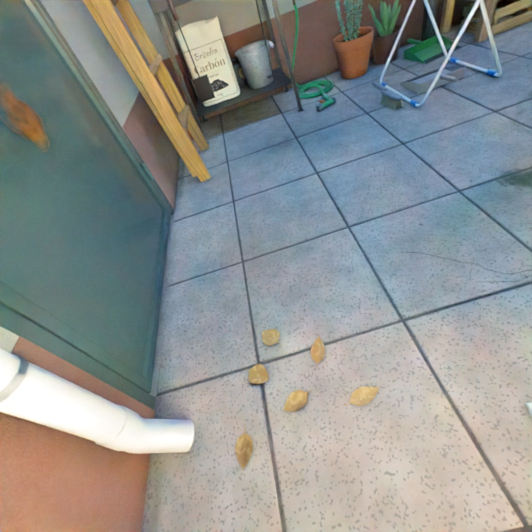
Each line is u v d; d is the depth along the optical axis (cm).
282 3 186.2
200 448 70.9
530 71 144.9
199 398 79.2
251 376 79.1
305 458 64.1
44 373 44.4
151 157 138.5
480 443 58.5
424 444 60.5
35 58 81.5
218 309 97.8
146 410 76.7
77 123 90.4
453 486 55.5
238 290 101.1
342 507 57.5
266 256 108.4
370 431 64.2
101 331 71.9
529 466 54.9
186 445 65.9
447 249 90.0
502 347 68.5
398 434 62.6
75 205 77.2
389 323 79.5
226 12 184.4
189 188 158.1
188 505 64.2
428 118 141.9
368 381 71.0
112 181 99.5
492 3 170.8
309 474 62.1
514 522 51.1
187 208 145.1
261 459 66.1
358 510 56.6
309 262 101.0
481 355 68.5
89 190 85.2
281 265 103.5
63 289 64.5
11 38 75.2
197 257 118.3
